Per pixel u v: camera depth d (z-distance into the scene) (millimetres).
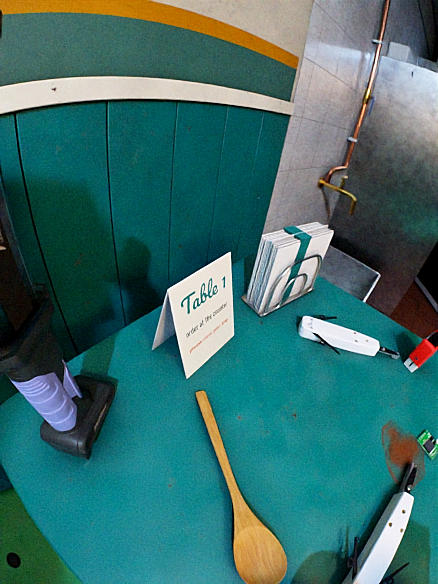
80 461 218
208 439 262
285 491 224
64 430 196
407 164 1154
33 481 187
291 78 624
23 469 193
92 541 160
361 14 622
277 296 426
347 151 1241
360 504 212
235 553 166
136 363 322
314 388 327
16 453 203
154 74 375
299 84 660
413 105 973
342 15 568
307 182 1071
